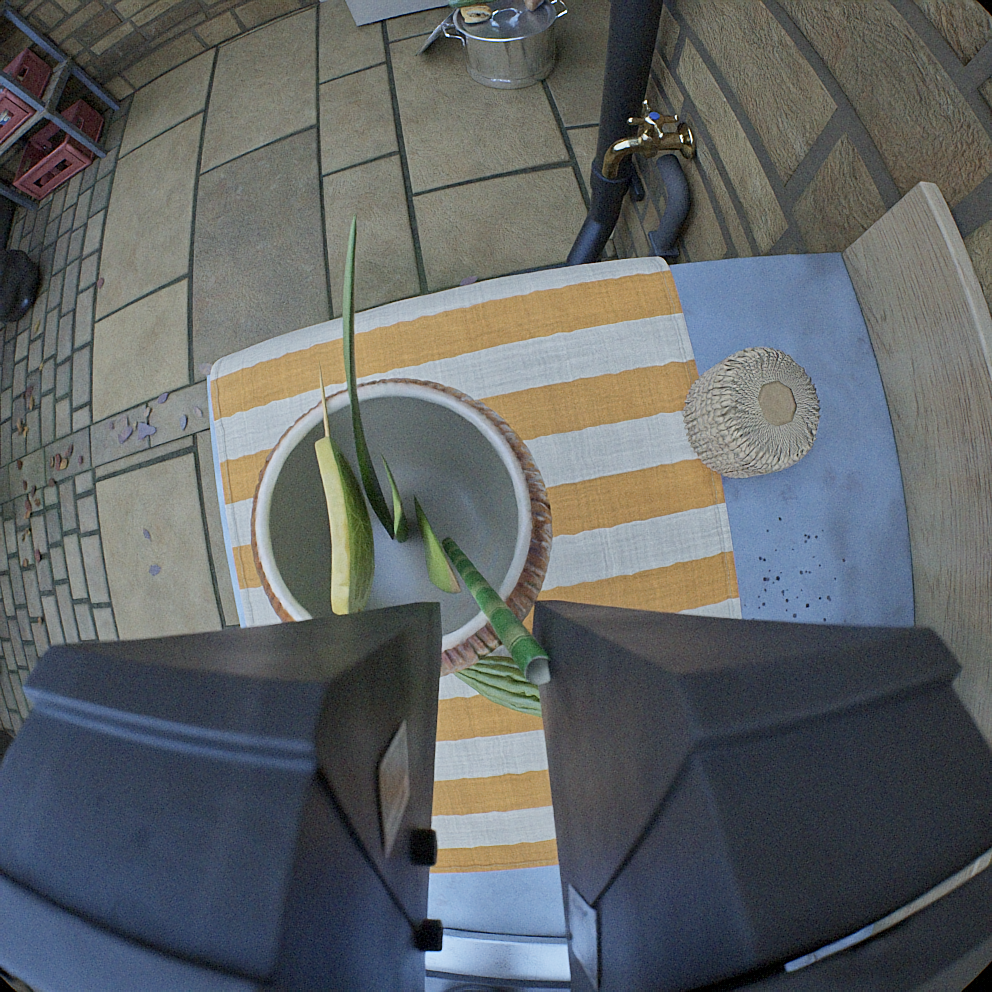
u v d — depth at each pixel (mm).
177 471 1297
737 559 320
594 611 81
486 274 1215
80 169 1421
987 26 90
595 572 329
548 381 336
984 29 93
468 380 341
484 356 340
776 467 257
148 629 1296
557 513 333
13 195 1315
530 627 331
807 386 250
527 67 1135
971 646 227
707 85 446
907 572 302
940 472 256
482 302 341
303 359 353
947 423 241
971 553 229
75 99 1283
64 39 945
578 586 330
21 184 1306
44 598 1365
